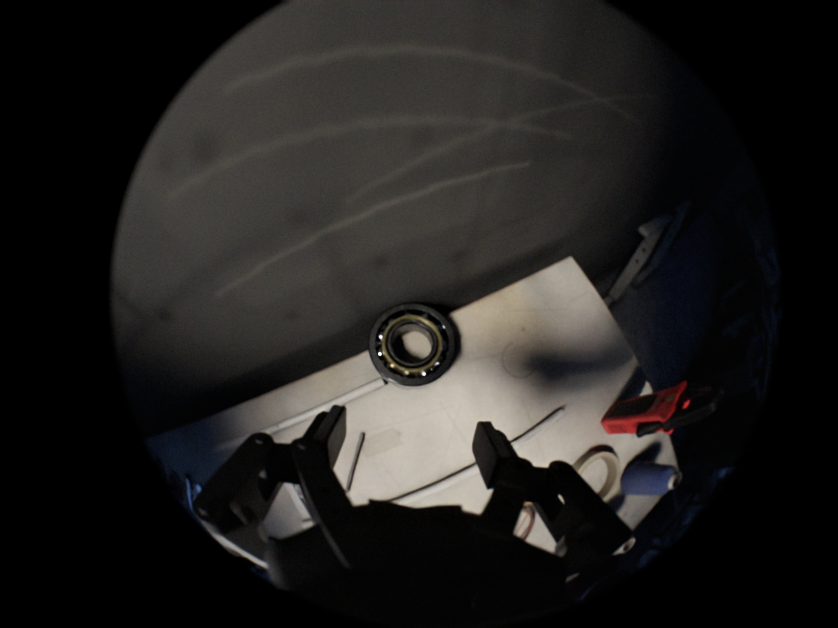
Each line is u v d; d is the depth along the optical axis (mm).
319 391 292
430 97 113
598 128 188
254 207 113
